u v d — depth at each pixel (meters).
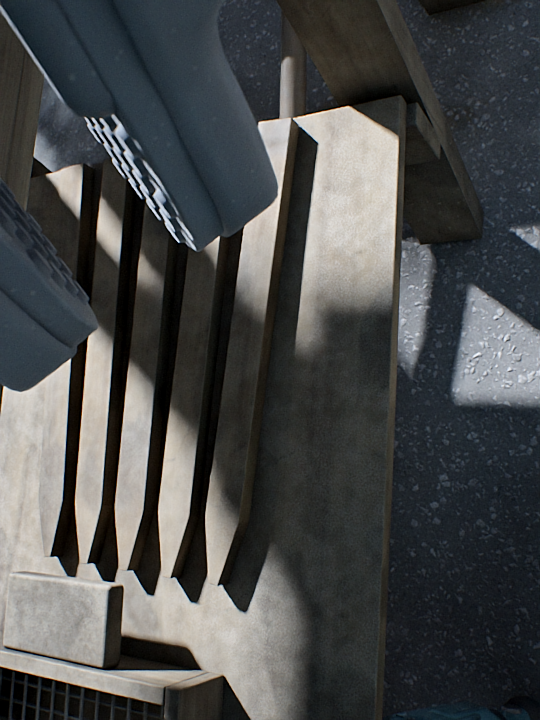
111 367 0.755
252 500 0.663
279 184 0.684
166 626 0.688
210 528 0.659
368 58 0.638
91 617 0.655
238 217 0.068
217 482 0.663
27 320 0.061
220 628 0.657
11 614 0.708
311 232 0.679
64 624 0.670
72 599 0.671
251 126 0.062
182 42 0.051
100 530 0.736
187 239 0.073
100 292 0.782
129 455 0.722
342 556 0.609
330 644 0.601
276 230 0.677
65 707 0.713
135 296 0.780
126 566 0.701
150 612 0.700
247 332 0.674
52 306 0.062
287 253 0.689
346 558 0.607
